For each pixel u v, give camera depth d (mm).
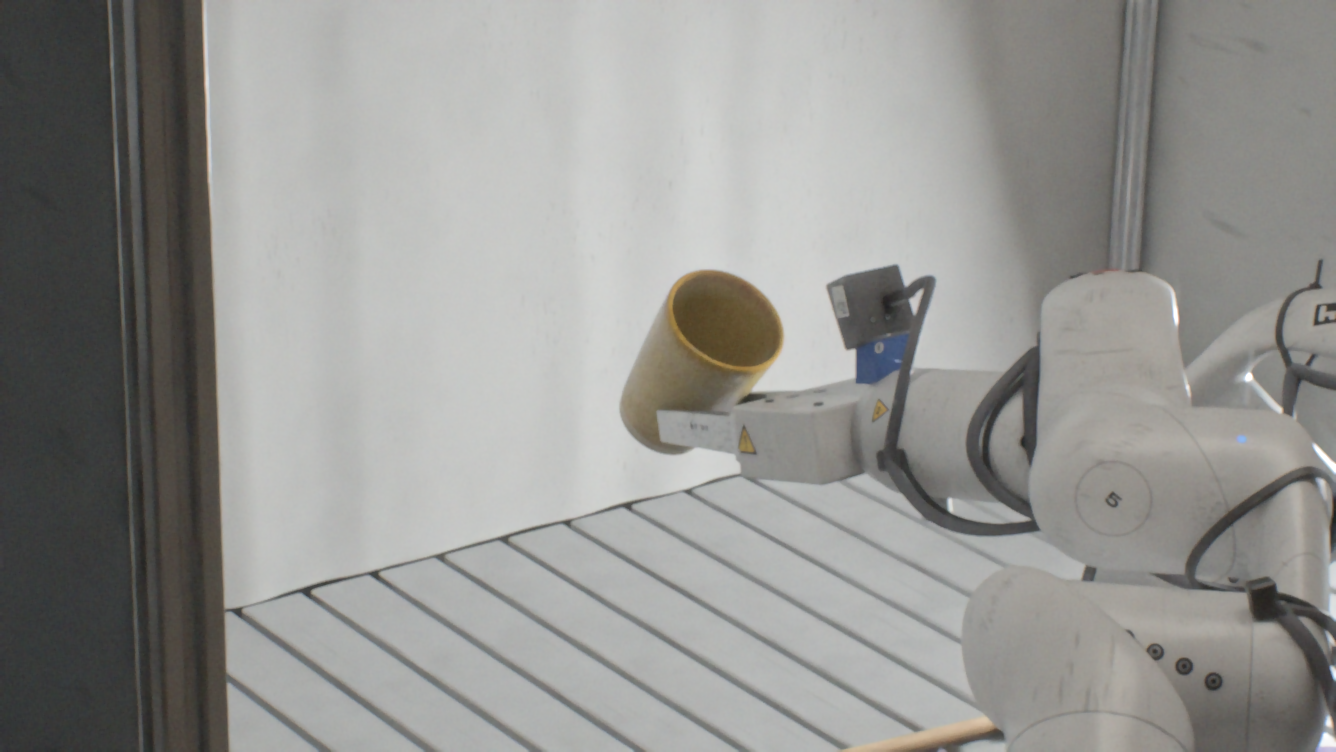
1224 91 2805
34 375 901
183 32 831
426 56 2447
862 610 2507
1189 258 2878
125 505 862
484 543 2844
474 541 2612
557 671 2400
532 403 2607
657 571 2568
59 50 845
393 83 2437
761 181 2671
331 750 2283
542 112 2527
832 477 1952
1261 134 2779
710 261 2670
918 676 2403
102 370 859
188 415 869
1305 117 2737
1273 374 2827
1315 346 1904
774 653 2434
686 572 2567
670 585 2555
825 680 2394
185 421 871
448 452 2570
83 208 850
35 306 891
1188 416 1646
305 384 2476
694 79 2600
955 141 2787
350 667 2401
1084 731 1456
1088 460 1636
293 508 2502
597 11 2528
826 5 2661
